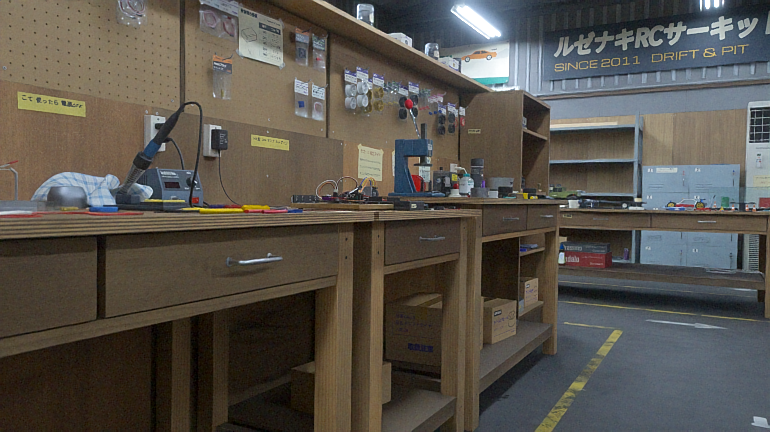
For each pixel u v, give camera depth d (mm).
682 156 6681
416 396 1889
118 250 794
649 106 6836
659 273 4577
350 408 1322
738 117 6419
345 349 1297
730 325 3888
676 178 6312
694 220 4375
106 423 1449
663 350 3190
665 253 6375
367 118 2489
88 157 1387
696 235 6230
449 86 3246
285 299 2040
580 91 7149
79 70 1363
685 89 6650
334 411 1275
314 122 2160
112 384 1460
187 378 1562
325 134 2223
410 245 1562
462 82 3212
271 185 1959
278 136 1984
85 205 1117
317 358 1295
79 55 1367
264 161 1926
